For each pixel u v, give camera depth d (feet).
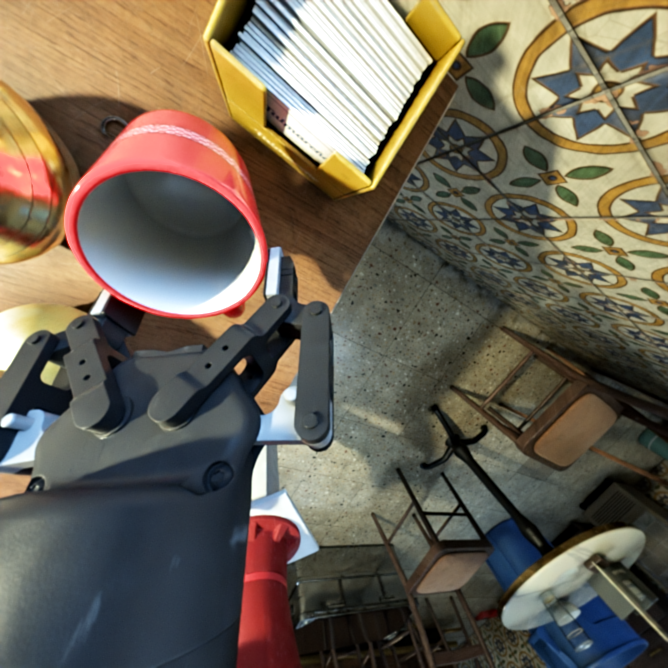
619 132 0.825
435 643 8.246
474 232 2.203
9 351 0.589
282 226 0.850
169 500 0.220
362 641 5.480
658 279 1.427
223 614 0.225
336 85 0.515
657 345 2.341
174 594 0.197
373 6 0.476
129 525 0.198
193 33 0.637
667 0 0.535
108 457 0.290
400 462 5.269
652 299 1.655
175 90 0.669
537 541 3.445
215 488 0.270
